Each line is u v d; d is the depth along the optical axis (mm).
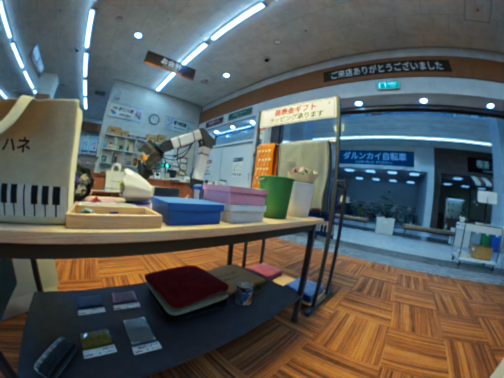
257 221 689
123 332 517
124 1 1355
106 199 749
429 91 1722
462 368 308
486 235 2614
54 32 1259
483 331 453
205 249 2426
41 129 200
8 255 149
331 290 1475
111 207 423
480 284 1105
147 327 586
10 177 160
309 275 1891
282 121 1492
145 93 4443
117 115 3997
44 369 162
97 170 3867
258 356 749
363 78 2447
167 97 4977
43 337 279
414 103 2153
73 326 419
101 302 629
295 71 3423
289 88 3510
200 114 5949
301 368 664
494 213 2813
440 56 1418
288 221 792
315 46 2580
